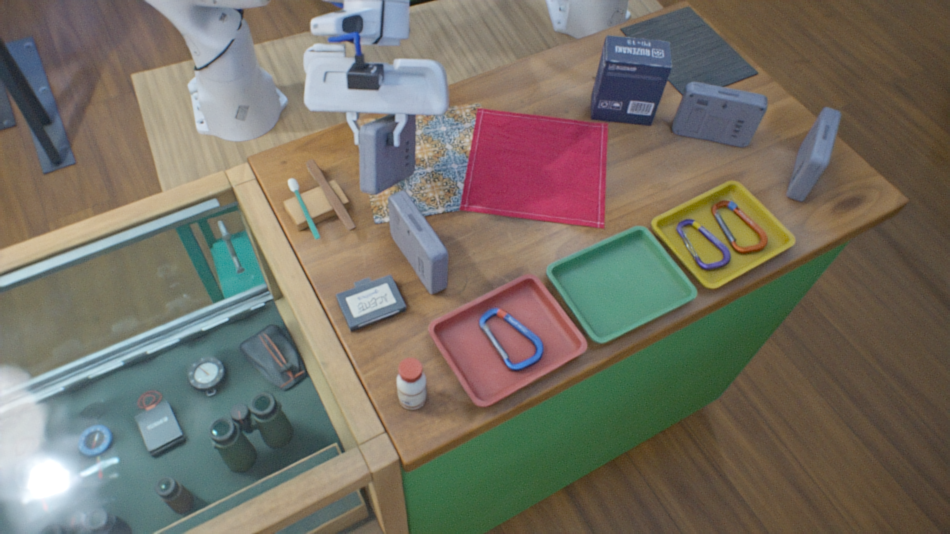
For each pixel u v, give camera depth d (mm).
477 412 948
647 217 1140
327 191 1113
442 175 1171
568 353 996
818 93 2657
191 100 1484
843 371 2022
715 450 1881
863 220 1152
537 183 1168
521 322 1022
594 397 1220
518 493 1513
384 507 1046
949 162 2486
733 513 1791
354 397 954
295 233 1098
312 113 1476
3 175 2307
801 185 1135
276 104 1452
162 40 2692
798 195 1152
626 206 1151
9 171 2317
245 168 1169
